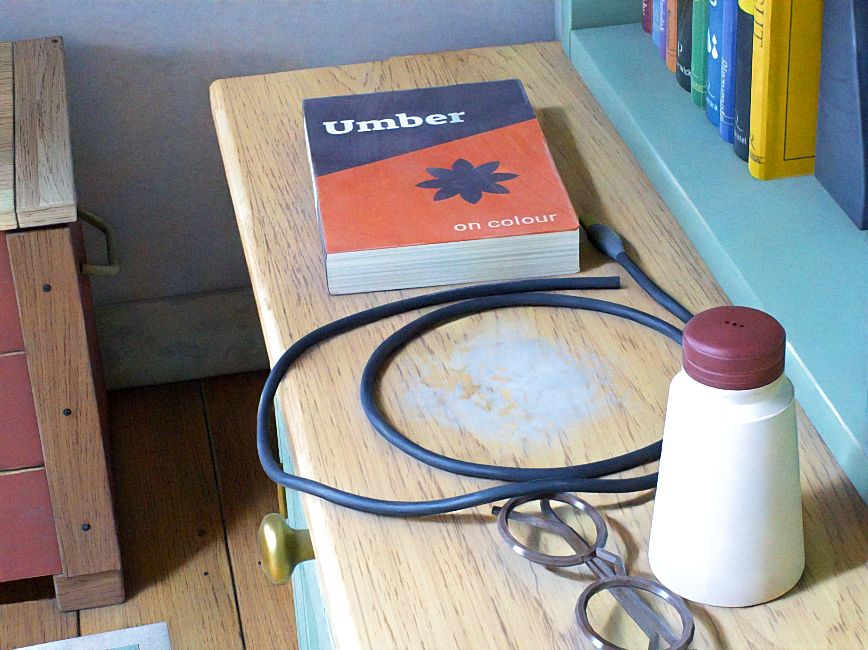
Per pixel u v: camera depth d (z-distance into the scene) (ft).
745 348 2.368
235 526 7.196
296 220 3.504
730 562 2.473
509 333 3.123
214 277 7.950
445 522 2.693
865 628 2.459
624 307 3.144
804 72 3.308
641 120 3.636
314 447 2.868
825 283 3.075
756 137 3.365
